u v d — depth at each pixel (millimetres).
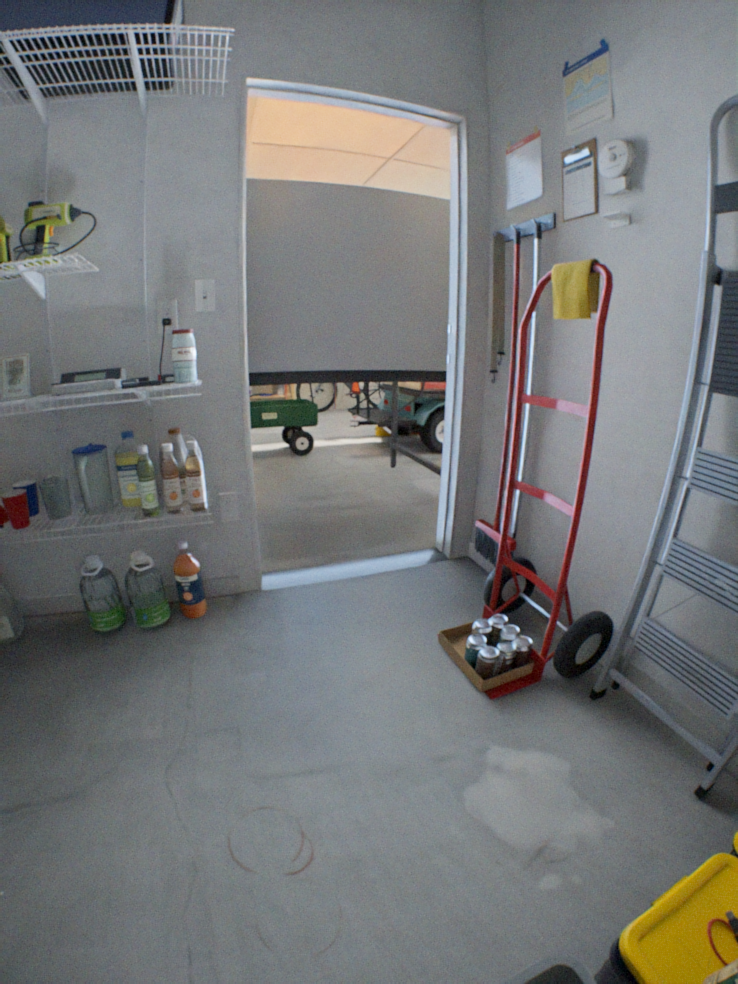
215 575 1708
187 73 1049
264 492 3031
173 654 1360
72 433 1355
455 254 1656
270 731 1072
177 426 1476
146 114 1057
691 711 928
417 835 778
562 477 1434
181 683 1229
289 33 1085
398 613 1634
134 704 1121
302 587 1818
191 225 1261
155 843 721
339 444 4560
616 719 1042
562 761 934
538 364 1476
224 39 1033
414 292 1996
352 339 1993
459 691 1219
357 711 1153
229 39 1038
